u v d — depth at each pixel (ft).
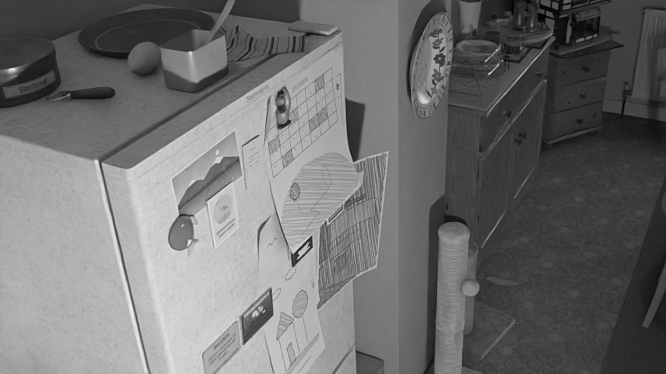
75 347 4.821
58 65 5.017
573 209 13.150
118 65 4.983
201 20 5.686
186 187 4.179
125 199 3.847
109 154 3.901
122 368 4.666
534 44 12.133
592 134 15.440
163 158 3.949
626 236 12.384
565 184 13.905
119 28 5.637
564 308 10.841
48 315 4.789
